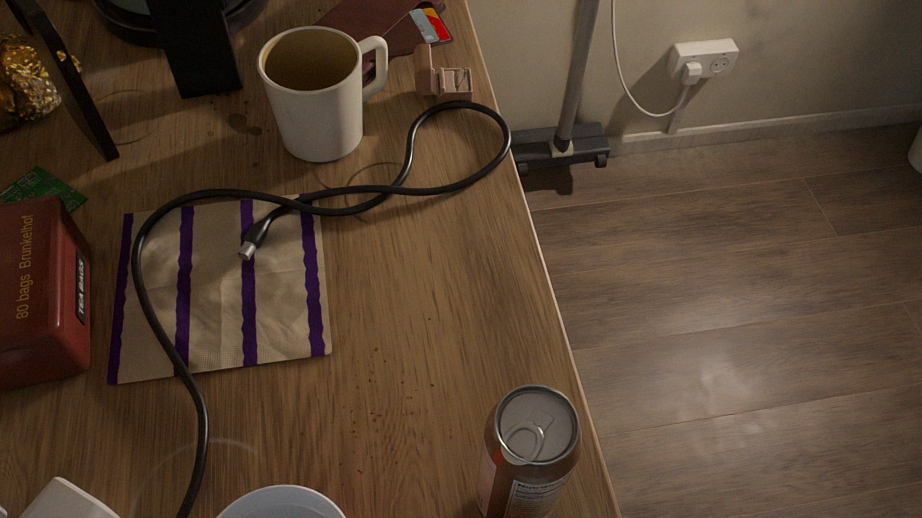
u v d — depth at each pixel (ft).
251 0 2.463
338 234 2.004
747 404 4.900
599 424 4.784
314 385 1.744
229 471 1.618
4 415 1.675
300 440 1.664
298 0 2.591
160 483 1.598
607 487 1.626
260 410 1.703
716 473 4.620
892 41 5.716
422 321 1.854
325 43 2.089
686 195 5.947
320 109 1.956
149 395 1.715
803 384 4.999
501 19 4.875
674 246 5.643
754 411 4.873
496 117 2.250
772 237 5.726
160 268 1.910
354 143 2.157
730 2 5.108
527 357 1.805
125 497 1.578
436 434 1.683
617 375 4.992
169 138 2.189
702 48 5.302
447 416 1.710
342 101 1.974
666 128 6.071
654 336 5.178
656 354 5.096
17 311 1.599
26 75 2.178
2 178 2.078
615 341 5.145
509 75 5.288
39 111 2.185
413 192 2.054
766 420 4.838
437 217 2.049
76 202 2.030
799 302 5.384
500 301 1.896
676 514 4.464
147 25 2.385
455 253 1.980
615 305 5.317
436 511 1.583
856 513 4.504
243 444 1.655
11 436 1.648
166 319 1.824
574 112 5.220
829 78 5.932
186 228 1.989
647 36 5.224
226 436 1.664
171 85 2.320
